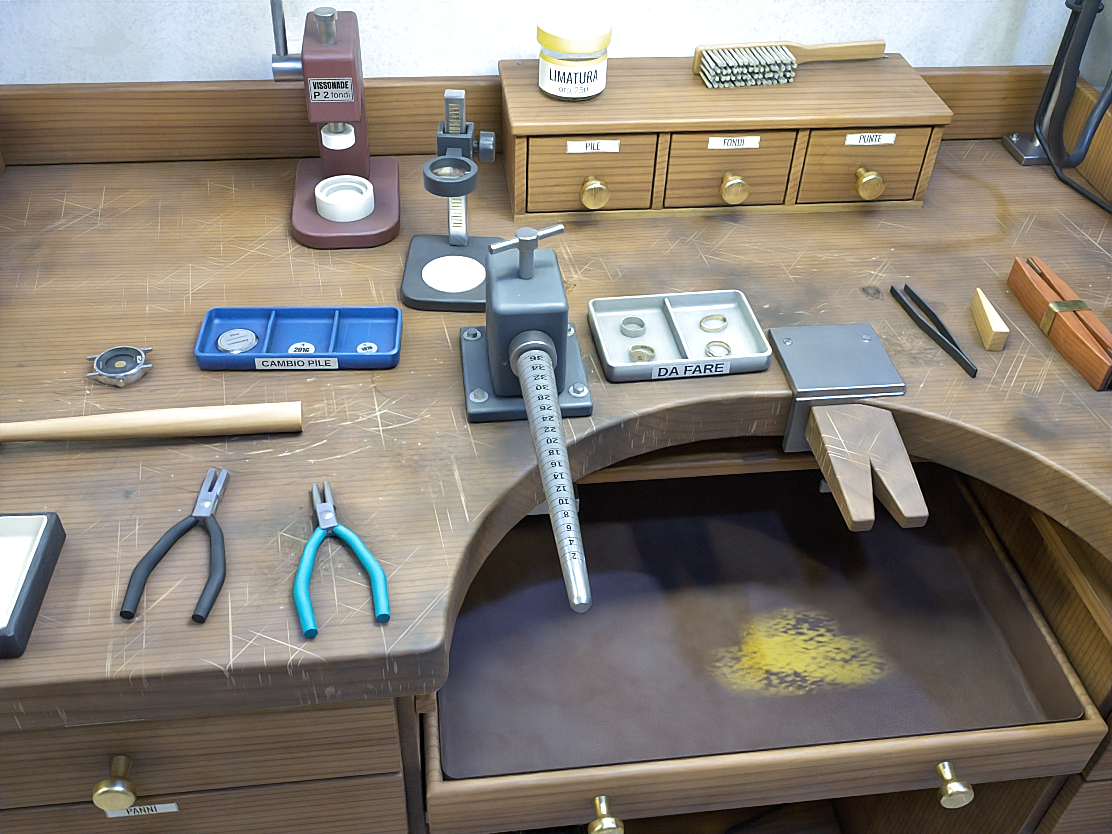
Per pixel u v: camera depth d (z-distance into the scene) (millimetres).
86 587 647
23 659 607
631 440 801
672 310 877
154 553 657
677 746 842
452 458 743
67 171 1020
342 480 723
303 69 851
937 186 1059
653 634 923
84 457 730
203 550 672
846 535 1018
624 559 986
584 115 928
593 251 947
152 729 666
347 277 903
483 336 829
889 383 808
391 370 812
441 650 630
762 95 972
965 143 1131
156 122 1011
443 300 864
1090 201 1047
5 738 653
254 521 692
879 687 890
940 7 1070
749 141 955
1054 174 1086
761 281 921
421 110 1037
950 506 1013
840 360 827
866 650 918
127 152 1027
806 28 1067
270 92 1007
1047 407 807
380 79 1022
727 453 876
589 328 862
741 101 961
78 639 618
